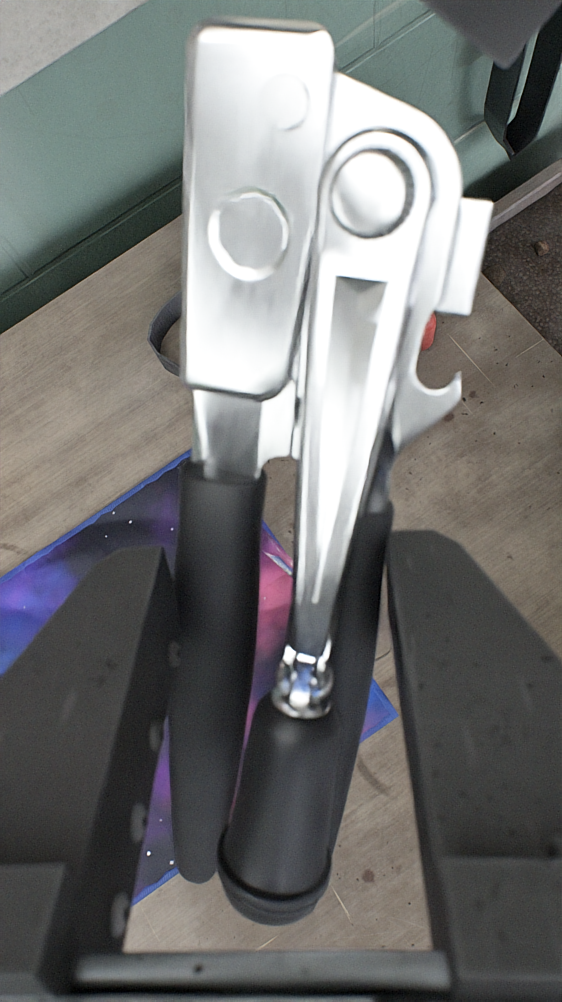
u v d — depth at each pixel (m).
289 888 0.141
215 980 0.088
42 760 0.111
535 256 0.898
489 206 0.112
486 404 0.474
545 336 0.864
